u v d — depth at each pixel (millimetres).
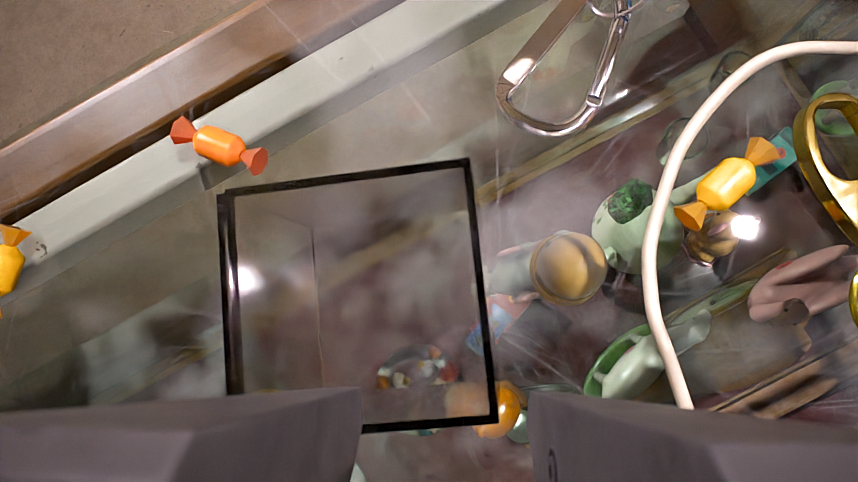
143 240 1291
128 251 1292
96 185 271
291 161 1269
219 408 64
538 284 432
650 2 1212
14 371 1292
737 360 660
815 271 549
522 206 877
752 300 578
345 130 1262
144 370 937
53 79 1373
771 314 536
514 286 557
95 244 284
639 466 56
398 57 261
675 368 210
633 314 837
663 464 50
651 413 70
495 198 899
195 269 1266
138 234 1294
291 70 266
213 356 910
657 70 1192
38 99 1371
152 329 1262
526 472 829
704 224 410
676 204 794
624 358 543
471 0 259
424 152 1233
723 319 663
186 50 278
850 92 555
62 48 1380
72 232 270
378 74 265
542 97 1216
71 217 271
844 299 535
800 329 672
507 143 1213
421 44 260
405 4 263
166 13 1356
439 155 1228
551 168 894
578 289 382
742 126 851
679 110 865
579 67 1214
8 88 1386
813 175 212
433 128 1238
